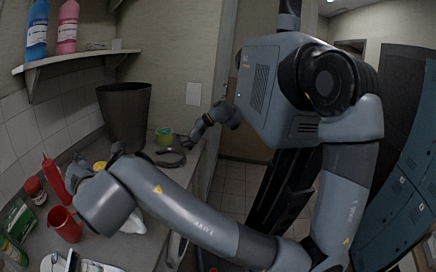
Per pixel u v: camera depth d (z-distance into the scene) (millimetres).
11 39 132
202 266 751
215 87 892
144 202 171
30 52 202
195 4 611
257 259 159
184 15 640
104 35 626
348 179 151
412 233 292
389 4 710
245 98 430
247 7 1426
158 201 173
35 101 329
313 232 184
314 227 182
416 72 620
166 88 808
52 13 269
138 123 639
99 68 665
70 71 488
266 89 316
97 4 483
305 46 222
